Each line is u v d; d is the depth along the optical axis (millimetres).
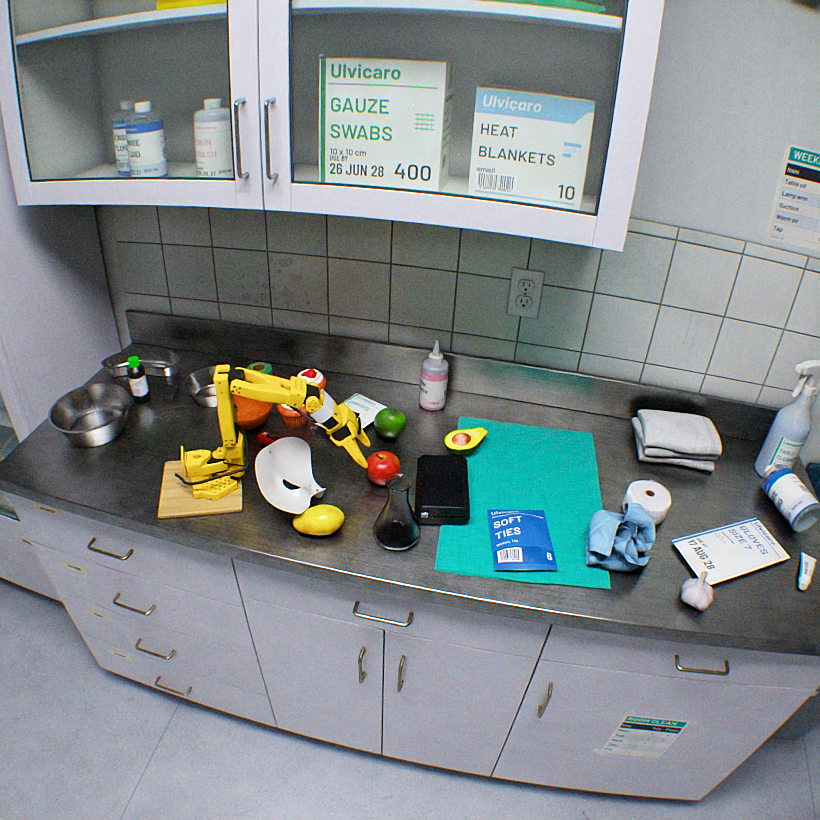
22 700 1581
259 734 1612
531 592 985
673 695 1077
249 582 1136
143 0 802
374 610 1095
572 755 1296
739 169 1047
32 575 1757
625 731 1187
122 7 812
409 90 830
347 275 1378
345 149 904
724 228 1124
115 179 1006
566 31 731
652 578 1012
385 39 790
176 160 967
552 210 886
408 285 1361
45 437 1250
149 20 822
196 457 1118
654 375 1349
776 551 1051
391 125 867
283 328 1494
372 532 1085
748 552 1044
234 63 843
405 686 1239
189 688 1513
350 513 1121
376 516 1118
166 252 1441
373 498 1157
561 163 846
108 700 1638
